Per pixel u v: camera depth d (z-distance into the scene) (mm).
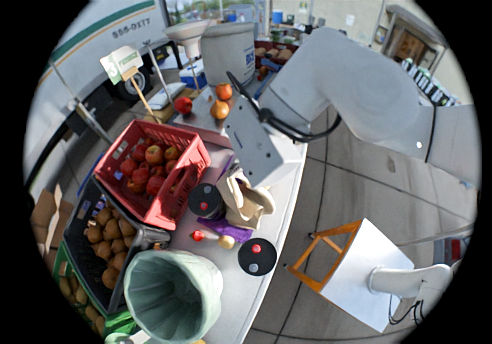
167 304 229
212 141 577
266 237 411
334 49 91
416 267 680
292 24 2517
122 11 901
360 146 1537
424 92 1387
